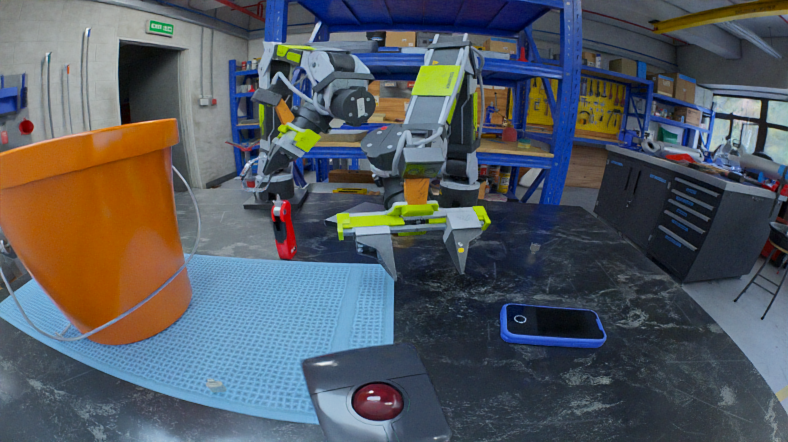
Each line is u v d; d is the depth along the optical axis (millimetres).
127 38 1714
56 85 1208
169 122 250
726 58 2051
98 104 1681
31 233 147
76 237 178
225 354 269
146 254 250
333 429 177
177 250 311
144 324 256
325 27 1550
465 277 447
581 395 219
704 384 181
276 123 655
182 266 311
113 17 1444
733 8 919
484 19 1343
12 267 932
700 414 145
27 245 149
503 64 1036
